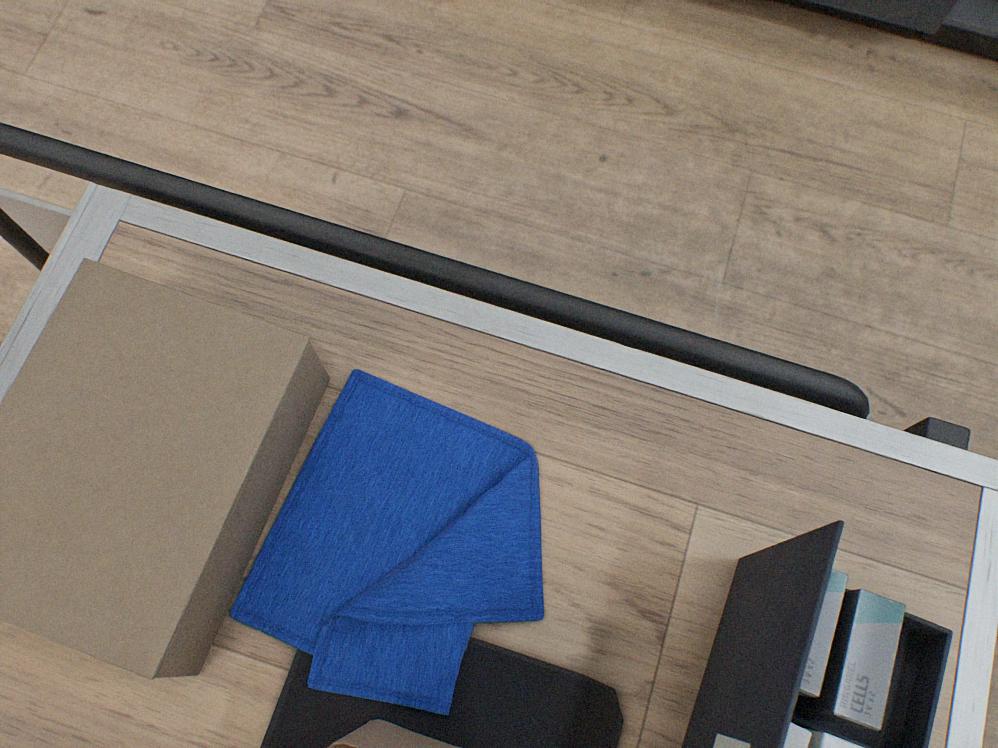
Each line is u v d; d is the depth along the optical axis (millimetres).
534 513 563
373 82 1639
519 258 1530
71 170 678
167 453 493
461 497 567
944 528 570
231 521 492
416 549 556
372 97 1629
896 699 532
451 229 1545
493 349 602
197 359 511
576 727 522
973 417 1456
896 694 532
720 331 1495
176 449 494
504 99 1634
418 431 581
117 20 1671
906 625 539
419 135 1605
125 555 475
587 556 559
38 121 1596
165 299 523
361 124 1610
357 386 590
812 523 569
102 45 1652
